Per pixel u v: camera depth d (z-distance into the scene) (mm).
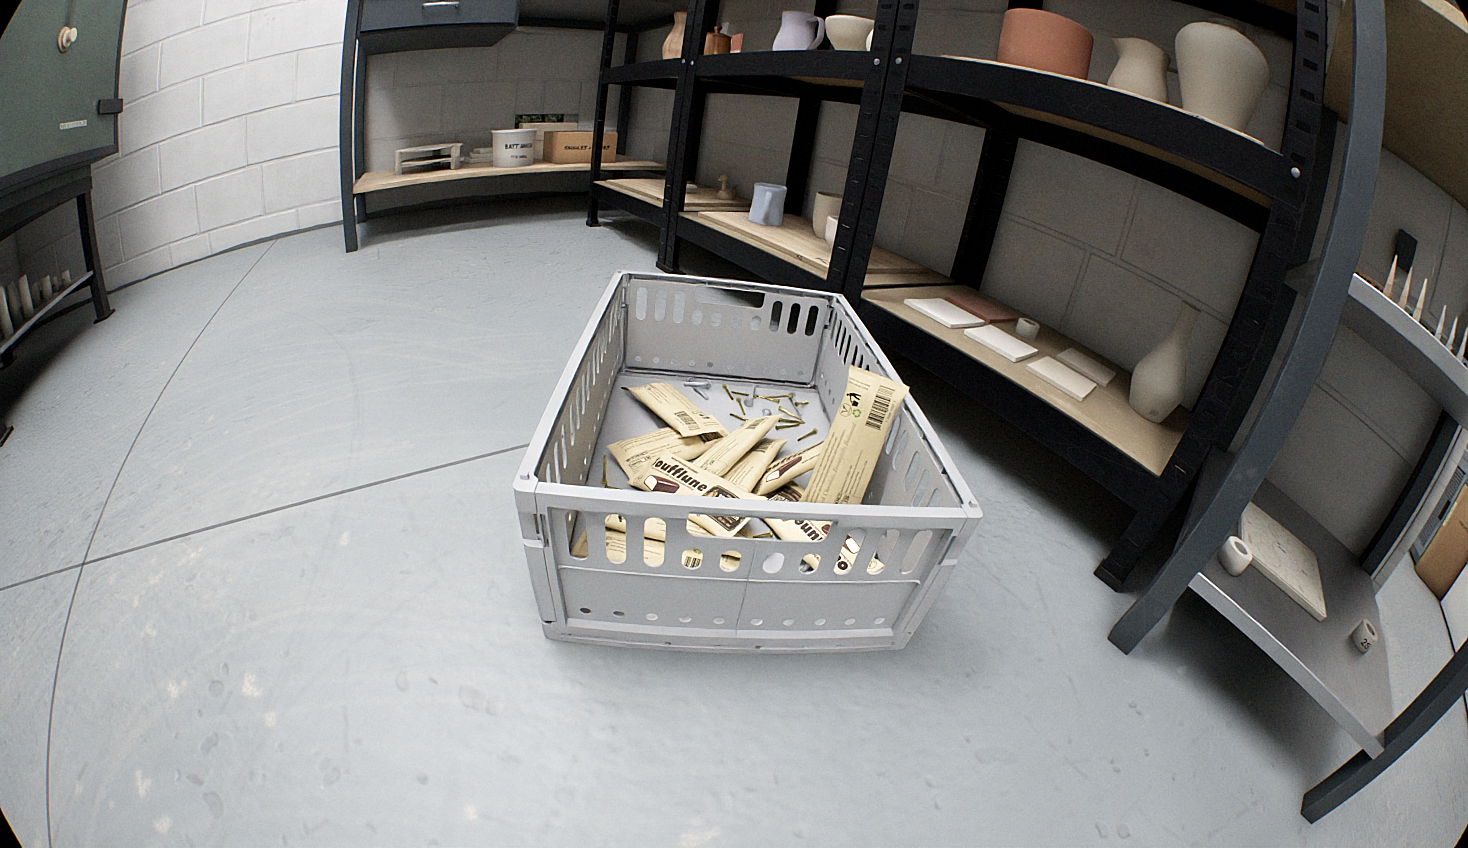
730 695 387
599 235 1564
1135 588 527
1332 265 201
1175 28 478
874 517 341
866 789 322
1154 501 469
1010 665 430
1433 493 241
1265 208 460
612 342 680
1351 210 168
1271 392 284
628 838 271
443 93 1595
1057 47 503
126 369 569
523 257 1294
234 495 430
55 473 289
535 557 346
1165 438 558
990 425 843
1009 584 526
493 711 334
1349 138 145
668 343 770
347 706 293
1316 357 234
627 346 768
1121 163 673
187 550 340
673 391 714
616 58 1928
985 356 673
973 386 667
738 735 357
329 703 288
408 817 238
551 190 2135
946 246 1069
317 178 1446
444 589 421
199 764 181
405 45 1224
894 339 764
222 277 1060
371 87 1388
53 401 395
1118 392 667
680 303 1109
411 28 1014
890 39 602
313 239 1418
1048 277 886
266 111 1141
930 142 1017
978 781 325
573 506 320
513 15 1164
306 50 1113
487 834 248
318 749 252
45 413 358
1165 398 560
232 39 851
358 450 555
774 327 1062
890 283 911
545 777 299
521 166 1546
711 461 587
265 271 1109
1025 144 835
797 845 281
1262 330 326
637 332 756
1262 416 291
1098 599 510
